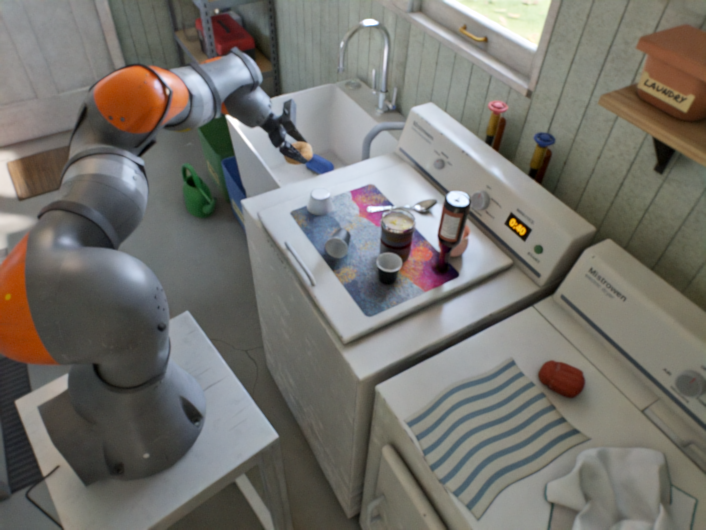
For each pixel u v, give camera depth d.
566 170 1.402
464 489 0.967
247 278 2.538
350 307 1.232
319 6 2.294
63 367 2.169
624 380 1.139
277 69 2.963
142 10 3.148
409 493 1.068
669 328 1.077
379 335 1.207
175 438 0.956
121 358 0.762
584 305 1.228
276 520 1.298
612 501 0.933
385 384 1.118
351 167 1.658
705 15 0.984
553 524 0.928
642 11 1.083
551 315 1.260
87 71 3.225
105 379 0.818
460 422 1.061
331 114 2.241
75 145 0.949
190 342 1.162
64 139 3.322
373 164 1.672
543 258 1.305
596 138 1.286
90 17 3.035
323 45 2.388
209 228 2.779
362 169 1.652
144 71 0.962
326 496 1.835
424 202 1.494
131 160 0.894
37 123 3.259
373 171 1.646
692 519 0.940
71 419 0.871
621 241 1.326
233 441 1.006
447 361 1.162
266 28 2.920
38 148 3.247
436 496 1.027
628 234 1.300
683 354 1.061
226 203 2.925
